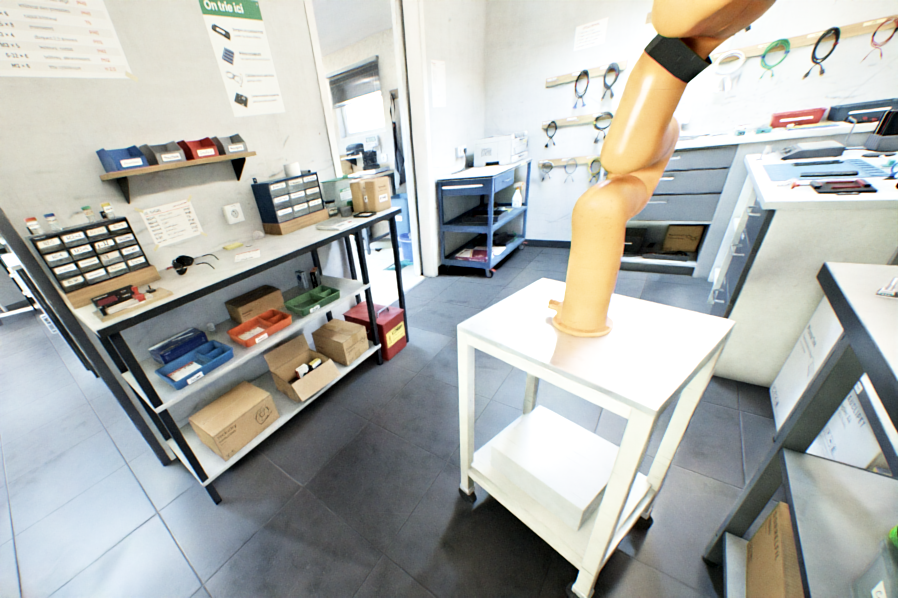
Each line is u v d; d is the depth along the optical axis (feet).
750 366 4.902
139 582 3.871
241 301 5.262
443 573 3.476
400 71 8.111
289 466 4.987
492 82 10.141
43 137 3.594
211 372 4.182
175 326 5.041
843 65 6.384
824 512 2.009
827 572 1.771
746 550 2.792
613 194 2.005
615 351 2.263
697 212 7.447
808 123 6.524
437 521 3.948
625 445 2.029
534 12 8.817
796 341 4.473
